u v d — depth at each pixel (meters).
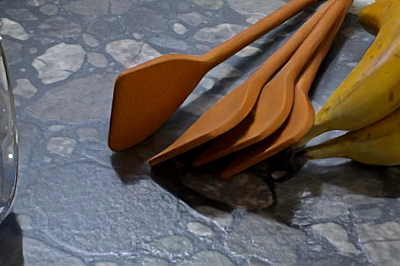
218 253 0.422
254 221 0.442
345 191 0.464
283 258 0.422
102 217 0.438
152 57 0.560
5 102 0.422
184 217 0.441
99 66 0.548
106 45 0.569
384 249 0.431
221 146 0.465
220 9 0.616
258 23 0.566
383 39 0.474
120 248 0.421
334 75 0.555
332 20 0.557
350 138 0.472
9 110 0.420
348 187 0.467
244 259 0.420
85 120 0.502
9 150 0.410
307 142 0.497
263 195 0.458
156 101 0.480
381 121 0.470
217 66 0.556
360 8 0.629
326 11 0.565
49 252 0.416
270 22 0.572
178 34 0.585
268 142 0.458
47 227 0.430
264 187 0.463
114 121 0.464
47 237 0.424
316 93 0.538
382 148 0.466
